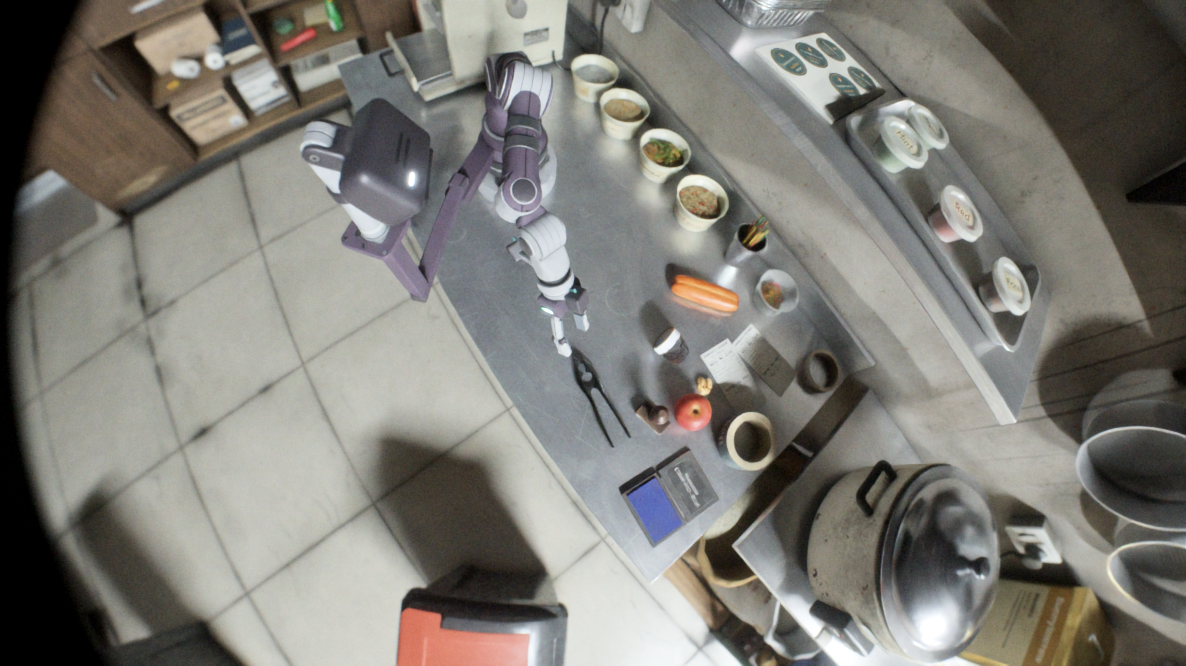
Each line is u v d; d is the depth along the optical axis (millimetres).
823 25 479
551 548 1230
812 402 796
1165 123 259
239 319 1069
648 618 1239
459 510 1171
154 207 1011
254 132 1218
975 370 336
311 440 1057
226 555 806
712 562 954
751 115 703
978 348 336
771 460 721
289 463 1001
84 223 839
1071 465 521
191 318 985
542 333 664
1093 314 411
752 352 788
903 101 430
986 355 337
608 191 813
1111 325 395
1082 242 387
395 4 1275
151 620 609
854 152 369
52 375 658
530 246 377
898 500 527
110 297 845
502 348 631
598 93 863
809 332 857
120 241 910
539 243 375
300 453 1028
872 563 481
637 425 663
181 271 1009
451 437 1248
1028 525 615
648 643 1203
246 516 880
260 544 870
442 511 1150
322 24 1241
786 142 680
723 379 746
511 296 667
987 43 363
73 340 731
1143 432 383
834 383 805
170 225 1029
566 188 781
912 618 436
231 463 913
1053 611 558
